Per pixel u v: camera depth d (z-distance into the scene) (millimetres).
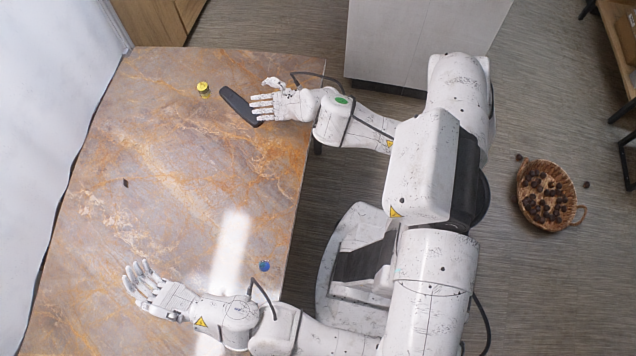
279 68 1217
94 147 1114
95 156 1101
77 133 1078
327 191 1798
